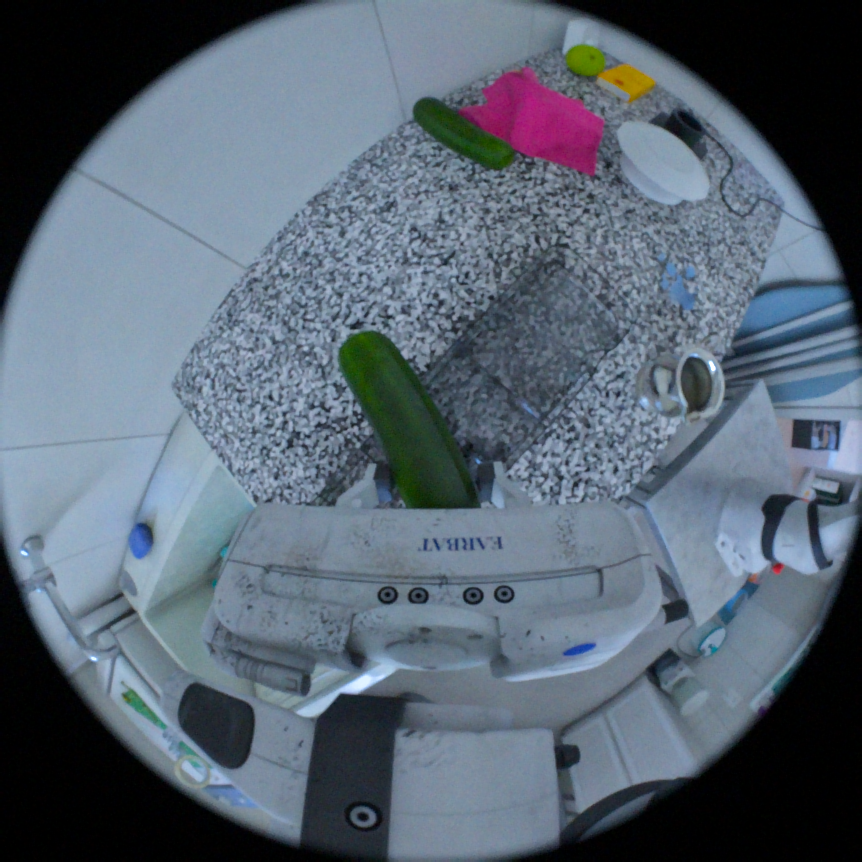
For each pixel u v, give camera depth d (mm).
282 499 338
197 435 405
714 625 1089
